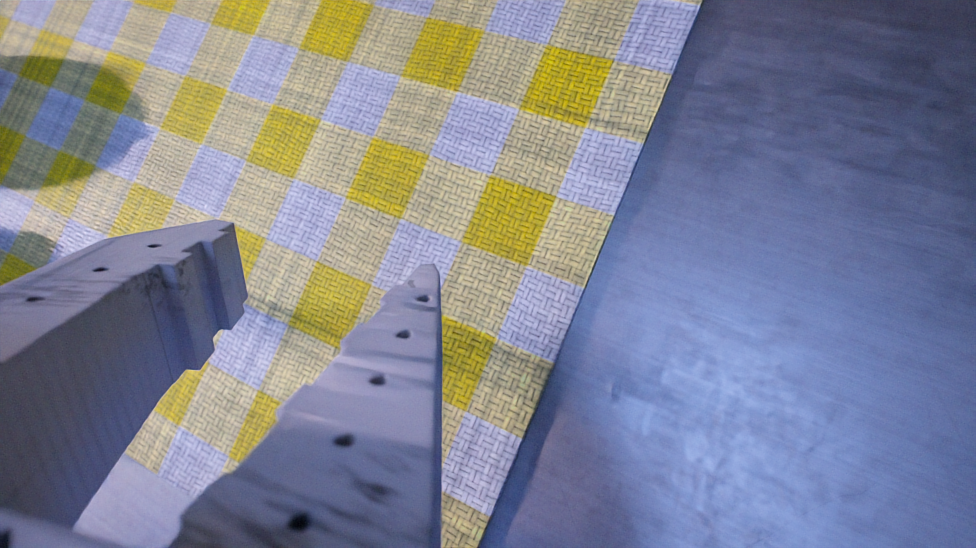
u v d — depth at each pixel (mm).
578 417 147
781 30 153
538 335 152
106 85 217
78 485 78
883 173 139
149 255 94
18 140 224
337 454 57
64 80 224
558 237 156
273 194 185
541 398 151
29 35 235
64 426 75
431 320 81
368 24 188
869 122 142
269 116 192
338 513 51
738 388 138
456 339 158
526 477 148
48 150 219
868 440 129
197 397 178
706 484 136
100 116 214
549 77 166
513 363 153
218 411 175
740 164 149
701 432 139
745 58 154
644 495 139
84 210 207
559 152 161
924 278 132
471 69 174
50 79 226
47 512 73
